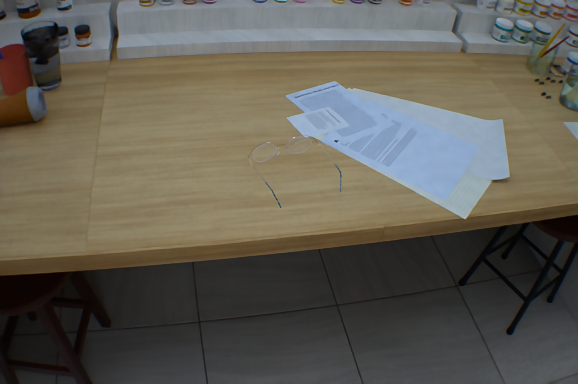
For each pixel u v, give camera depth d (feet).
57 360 4.525
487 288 5.727
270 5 4.278
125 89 3.687
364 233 2.863
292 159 3.240
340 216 2.897
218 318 5.136
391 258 5.968
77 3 4.100
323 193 3.028
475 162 3.397
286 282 5.572
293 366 4.801
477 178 3.272
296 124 3.522
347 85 3.998
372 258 5.944
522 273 5.943
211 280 5.493
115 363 4.601
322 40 4.325
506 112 3.960
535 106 4.099
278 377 4.696
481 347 5.106
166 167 3.072
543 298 5.659
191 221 2.760
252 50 4.248
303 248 2.835
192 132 3.358
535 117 3.960
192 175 3.040
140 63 3.992
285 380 4.678
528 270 5.982
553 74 4.614
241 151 3.253
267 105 3.677
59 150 3.099
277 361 4.827
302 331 5.115
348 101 3.809
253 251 2.761
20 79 3.457
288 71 4.078
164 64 4.006
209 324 5.069
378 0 4.508
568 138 3.782
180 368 4.656
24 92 3.154
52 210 2.708
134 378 4.510
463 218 2.983
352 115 3.667
